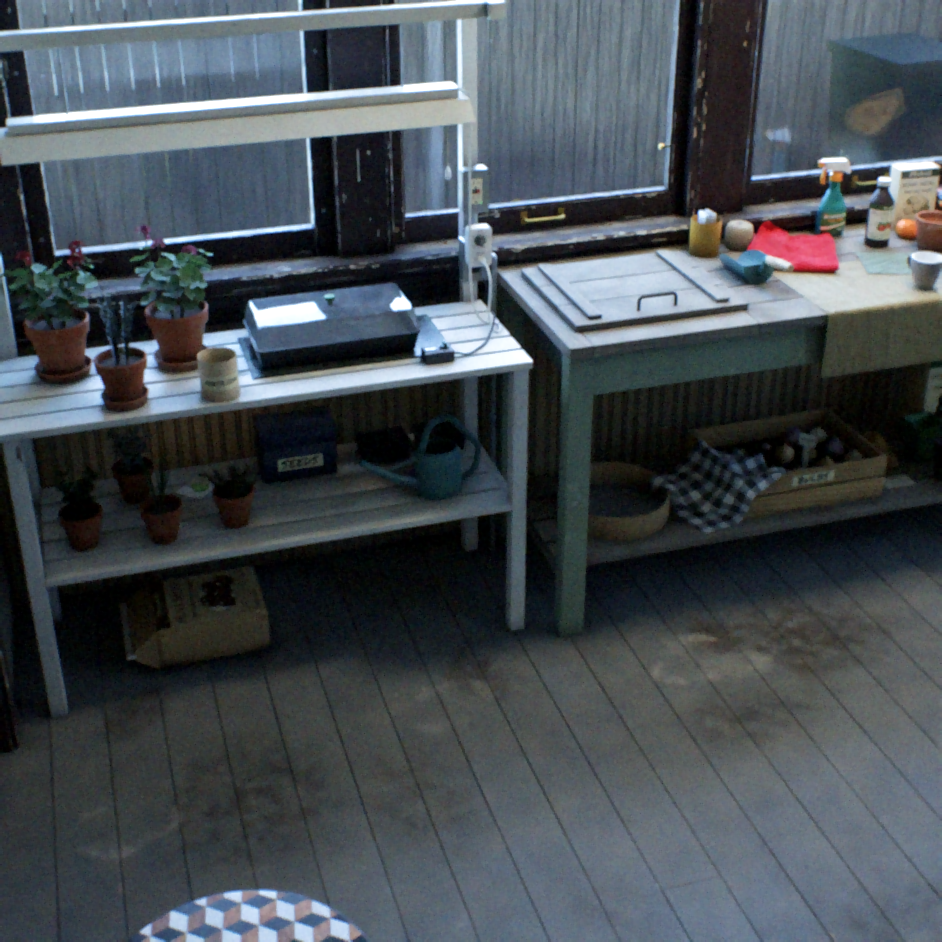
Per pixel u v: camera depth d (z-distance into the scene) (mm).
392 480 3400
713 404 4118
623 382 3283
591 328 3253
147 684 3417
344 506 3420
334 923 2146
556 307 3359
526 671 3442
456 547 3972
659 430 4103
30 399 3106
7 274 3332
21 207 3272
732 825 2948
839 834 2919
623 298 3388
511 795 3041
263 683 3414
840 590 3745
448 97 3122
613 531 3612
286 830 2953
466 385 3707
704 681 3395
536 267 3593
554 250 3668
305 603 3726
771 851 2879
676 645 3531
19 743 3207
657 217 3824
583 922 2713
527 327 3817
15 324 3373
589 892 2783
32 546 3087
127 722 3286
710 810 2990
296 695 3369
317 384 3146
